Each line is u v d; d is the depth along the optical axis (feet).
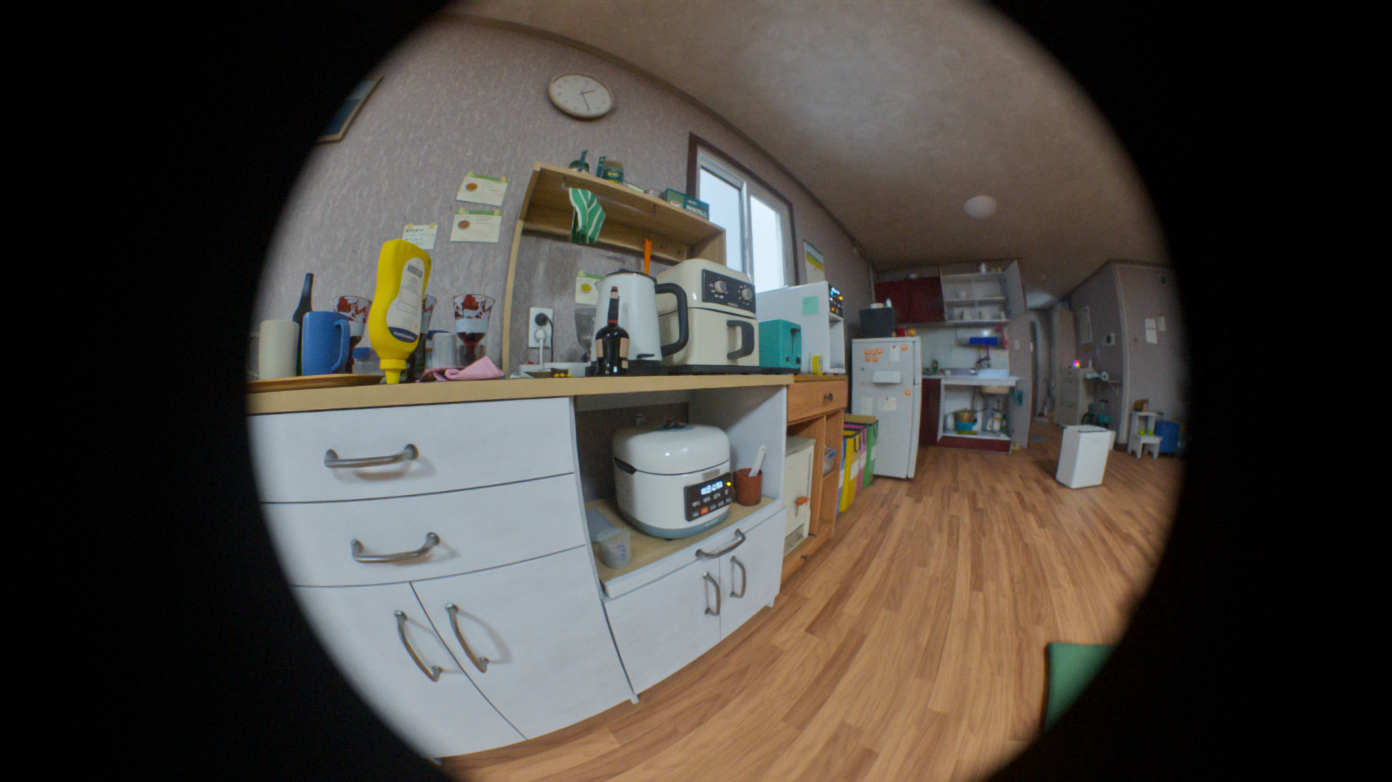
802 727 1.145
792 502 3.251
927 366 10.284
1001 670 0.899
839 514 5.038
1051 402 10.409
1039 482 4.175
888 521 4.466
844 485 5.091
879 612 2.360
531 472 1.083
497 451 0.974
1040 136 1.651
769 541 2.488
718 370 2.298
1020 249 6.051
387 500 0.577
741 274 2.478
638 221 2.724
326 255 0.637
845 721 1.113
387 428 0.611
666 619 1.615
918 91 2.301
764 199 4.999
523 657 0.881
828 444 4.243
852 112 3.301
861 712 1.160
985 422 8.066
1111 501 1.922
